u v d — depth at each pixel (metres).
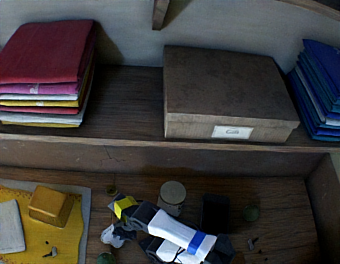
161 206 1.075
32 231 0.997
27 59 0.542
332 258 1.003
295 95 0.778
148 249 0.907
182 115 0.586
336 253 0.983
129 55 0.776
